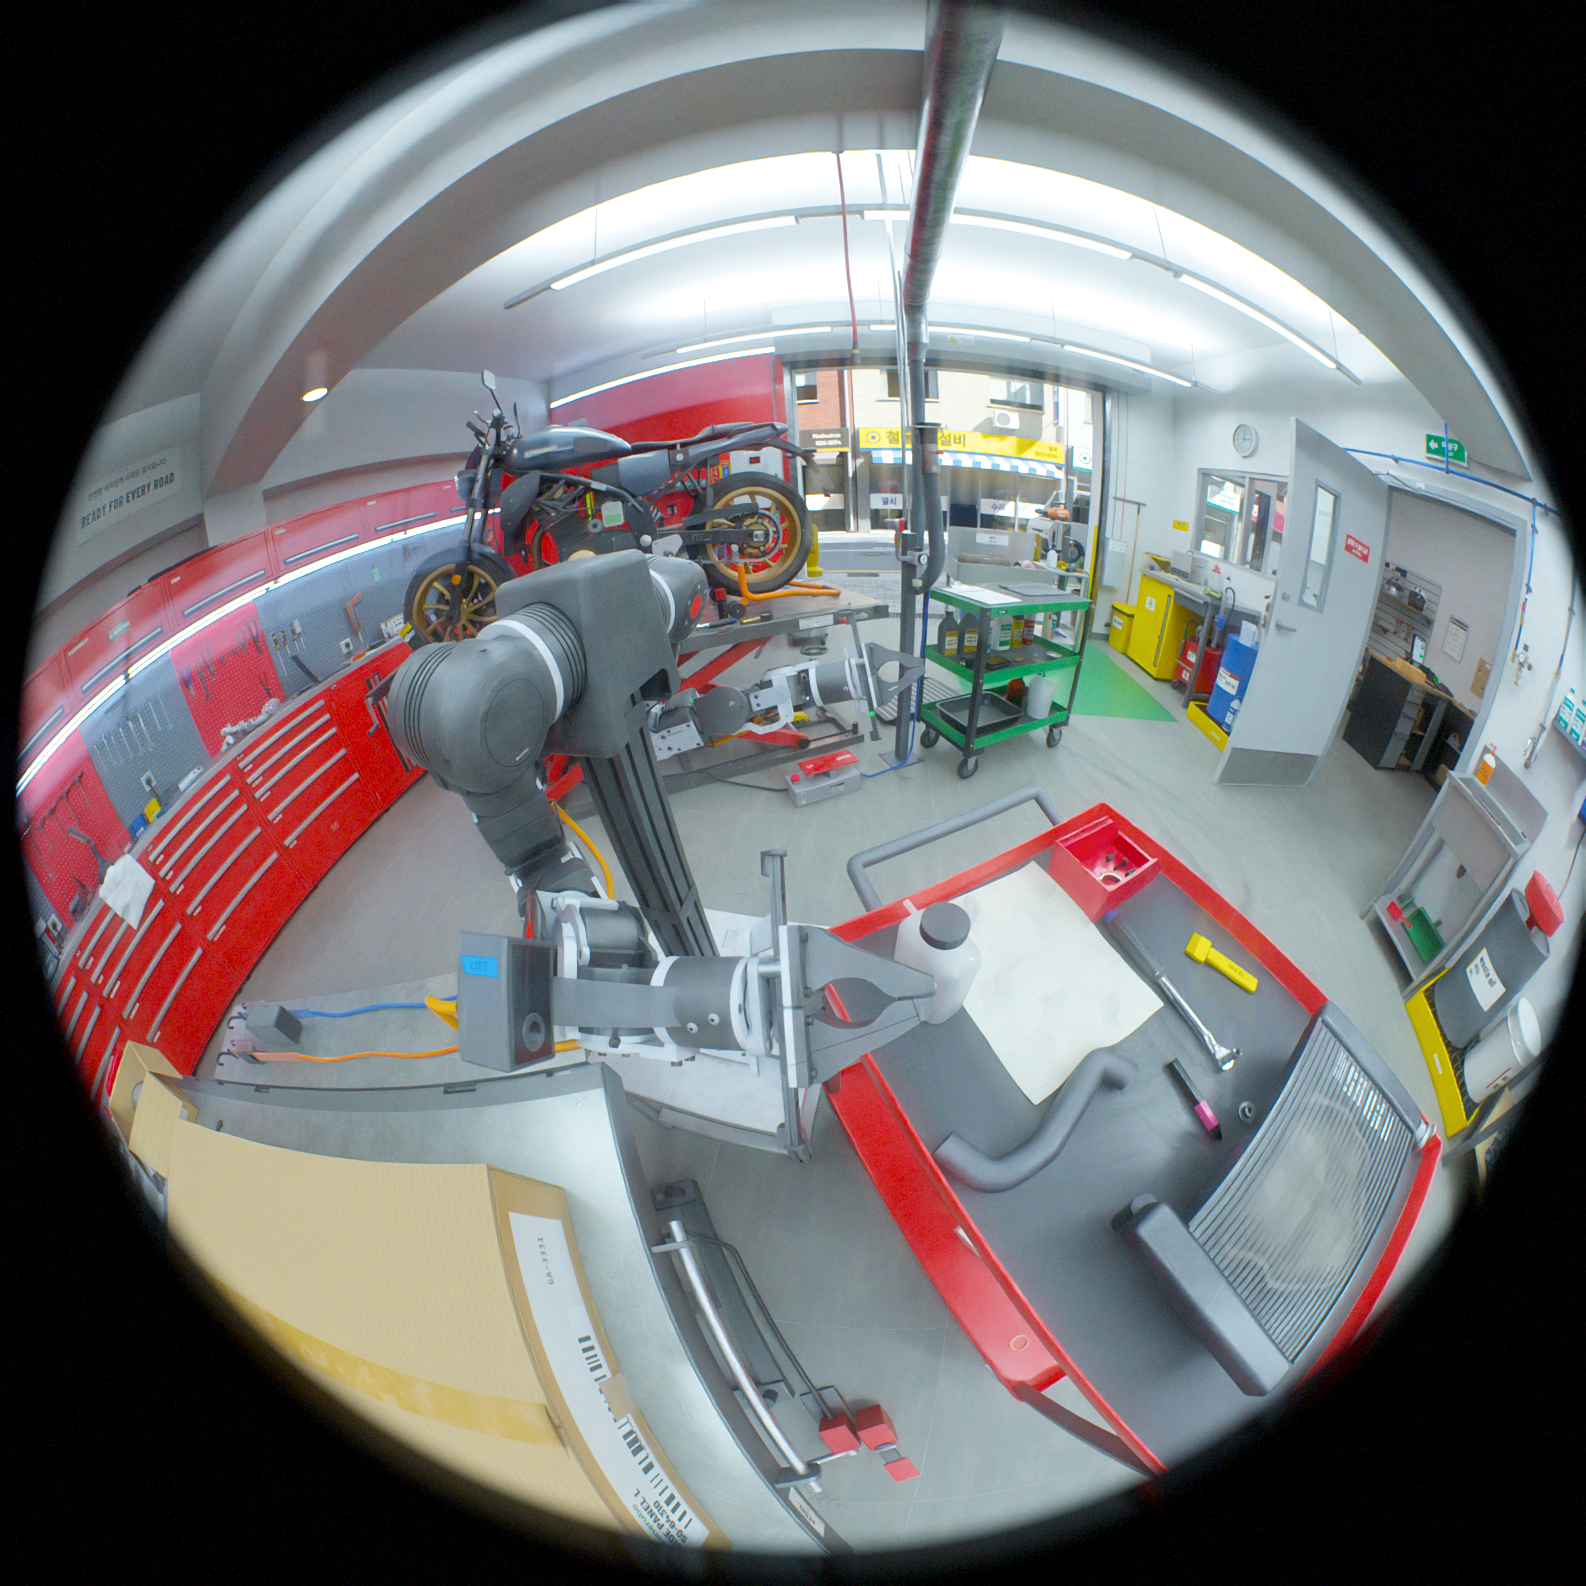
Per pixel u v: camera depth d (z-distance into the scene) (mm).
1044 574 3079
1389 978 636
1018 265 1393
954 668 1893
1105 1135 275
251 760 1071
